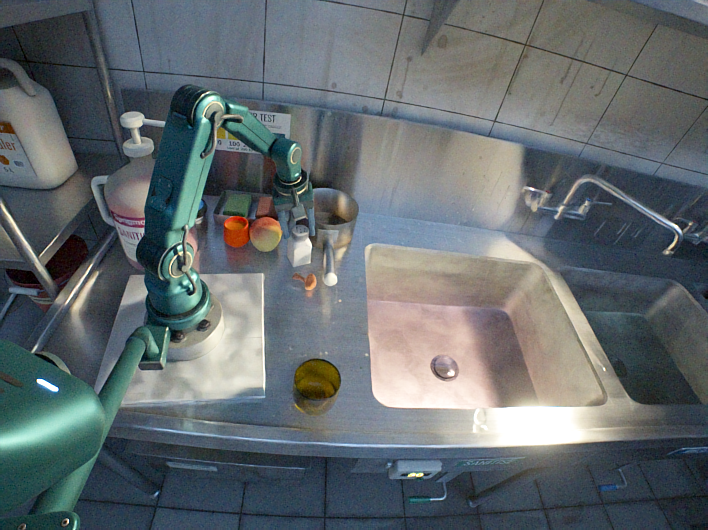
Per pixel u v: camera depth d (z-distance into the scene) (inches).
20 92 24.78
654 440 25.03
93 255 28.87
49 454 4.90
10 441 4.41
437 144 35.61
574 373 32.77
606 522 49.61
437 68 31.05
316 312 29.99
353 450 21.95
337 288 32.37
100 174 32.64
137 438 20.99
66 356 22.78
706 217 42.53
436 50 29.90
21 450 4.51
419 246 38.83
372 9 27.48
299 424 22.86
